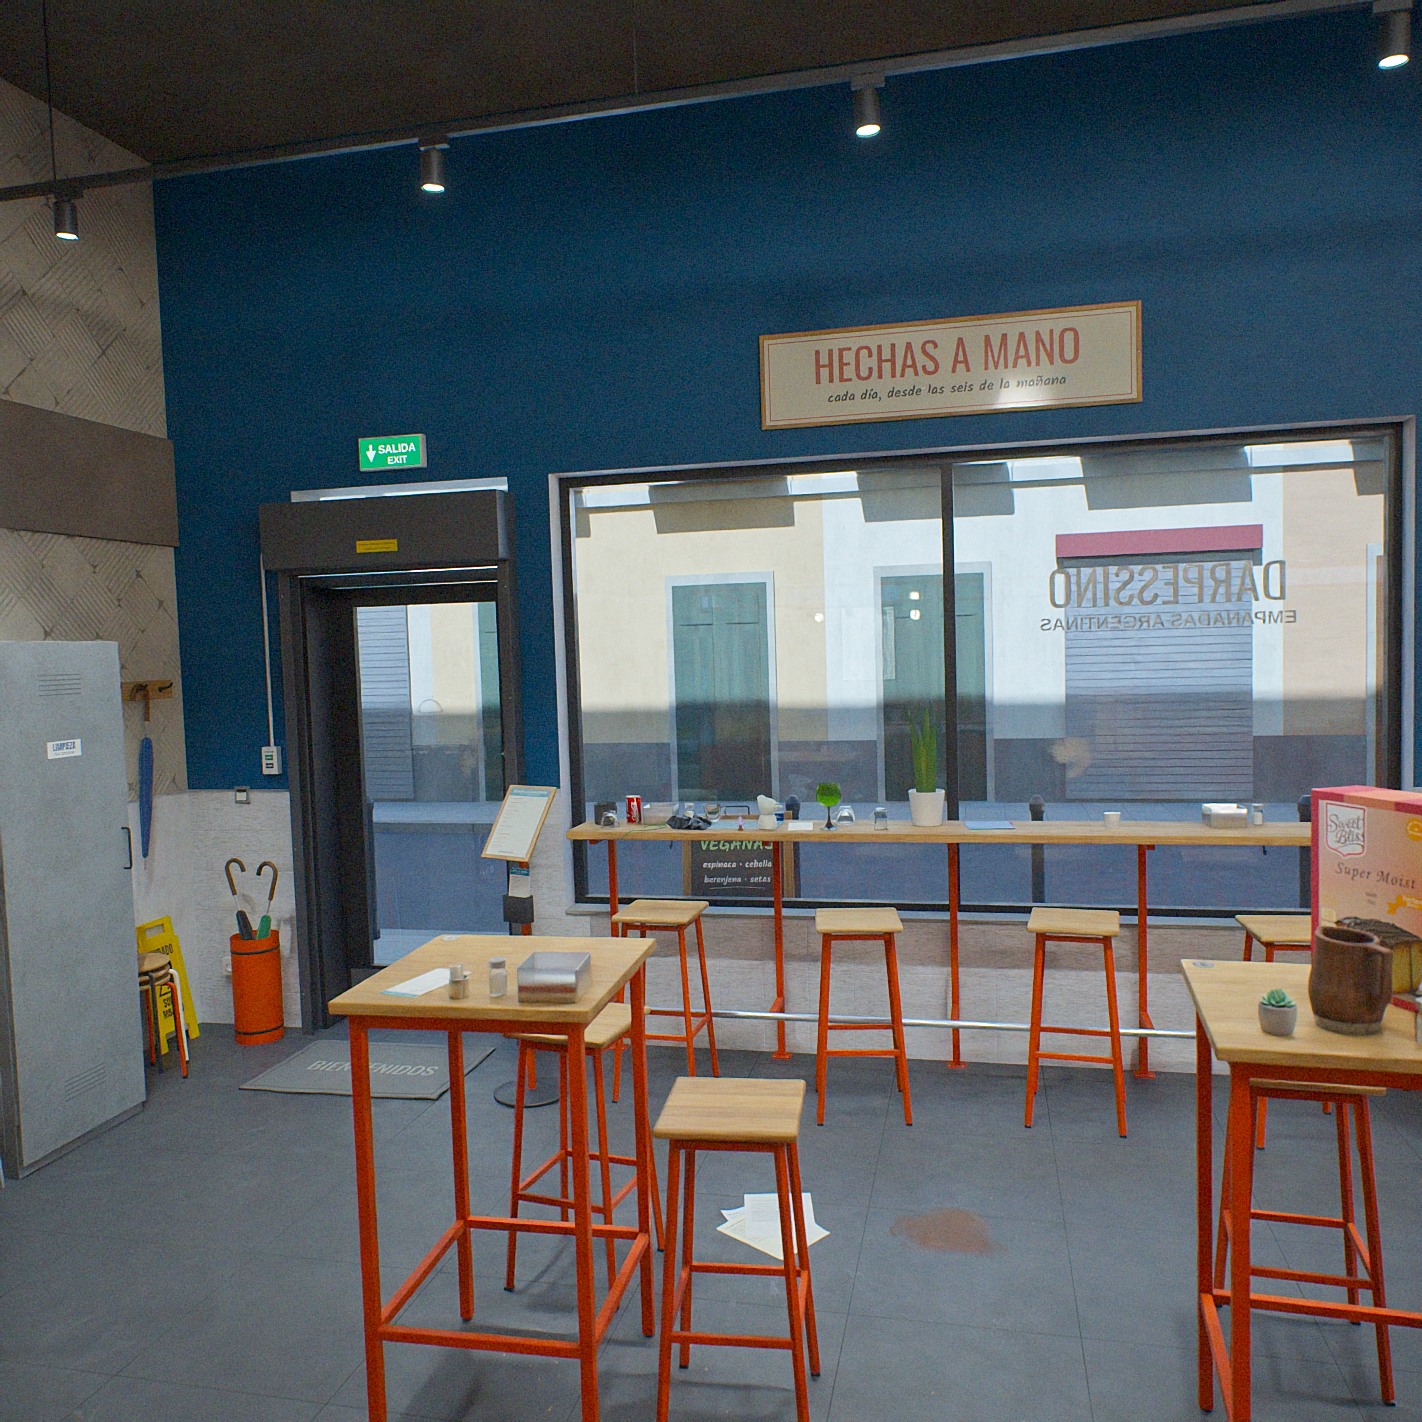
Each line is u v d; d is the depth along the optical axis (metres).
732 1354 2.954
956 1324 3.053
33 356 4.839
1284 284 4.468
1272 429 4.618
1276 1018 2.152
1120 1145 4.088
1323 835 2.457
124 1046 4.568
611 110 3.339
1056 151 4.624
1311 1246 3.383
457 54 4.627
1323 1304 2.606
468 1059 5.127
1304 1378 2.790
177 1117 4.601
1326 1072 2.093
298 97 4.941
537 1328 3.094
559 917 5.328
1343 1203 2.971
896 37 4.601
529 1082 4.727
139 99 4.915
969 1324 3.051
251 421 5.521
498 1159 4.130
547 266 5.137
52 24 4.319
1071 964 4.818
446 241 5.237
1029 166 4.651
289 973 5.672
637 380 5.077
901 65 3.145
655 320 5.041
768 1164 4.024
